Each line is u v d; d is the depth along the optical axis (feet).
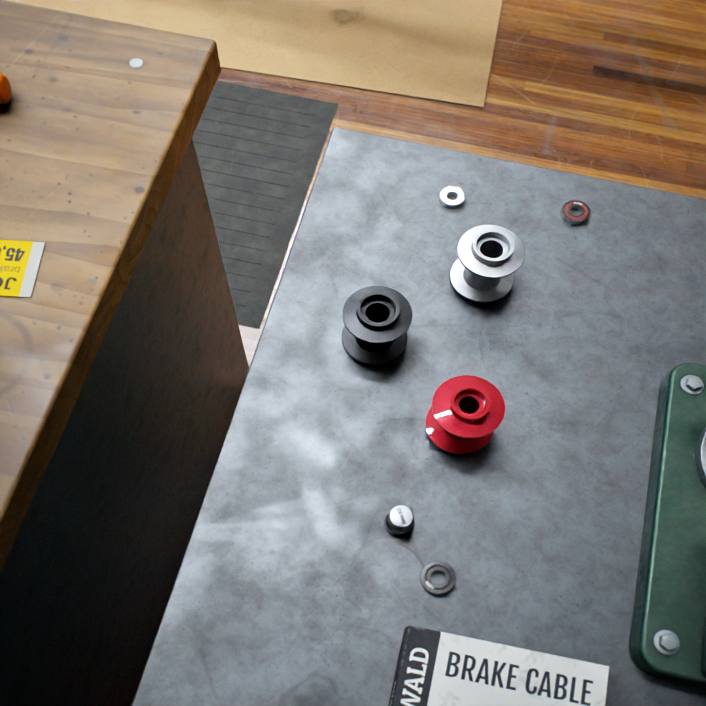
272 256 5.681
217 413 4.527
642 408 2.522
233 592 2.249
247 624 2.216
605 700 2.067
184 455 4.038
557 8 6.777
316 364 2.539
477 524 2.353
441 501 2.377
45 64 2.571
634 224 2.801
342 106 6.262
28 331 2.192
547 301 2.664
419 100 6.317
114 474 3.066
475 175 2.859
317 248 2.712
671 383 2.457
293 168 5.991
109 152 2.442
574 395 2.531
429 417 2.435
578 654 2.218
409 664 2.083
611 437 2.479
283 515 2.342
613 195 2.848
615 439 2.477
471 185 2.841
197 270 3.454
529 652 2.107
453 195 2.819
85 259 2.289
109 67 2.576
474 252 2.455
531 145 6.181
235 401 4.928
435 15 6.672
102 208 2.360
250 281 5.590
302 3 6.668
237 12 6.599
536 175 2.870
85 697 3.427
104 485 2.987
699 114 6.371
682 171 6.137
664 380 2.510
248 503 2.352
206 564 2.277
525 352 2.585
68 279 2.261
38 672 2.807
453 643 2.108
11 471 2.034
